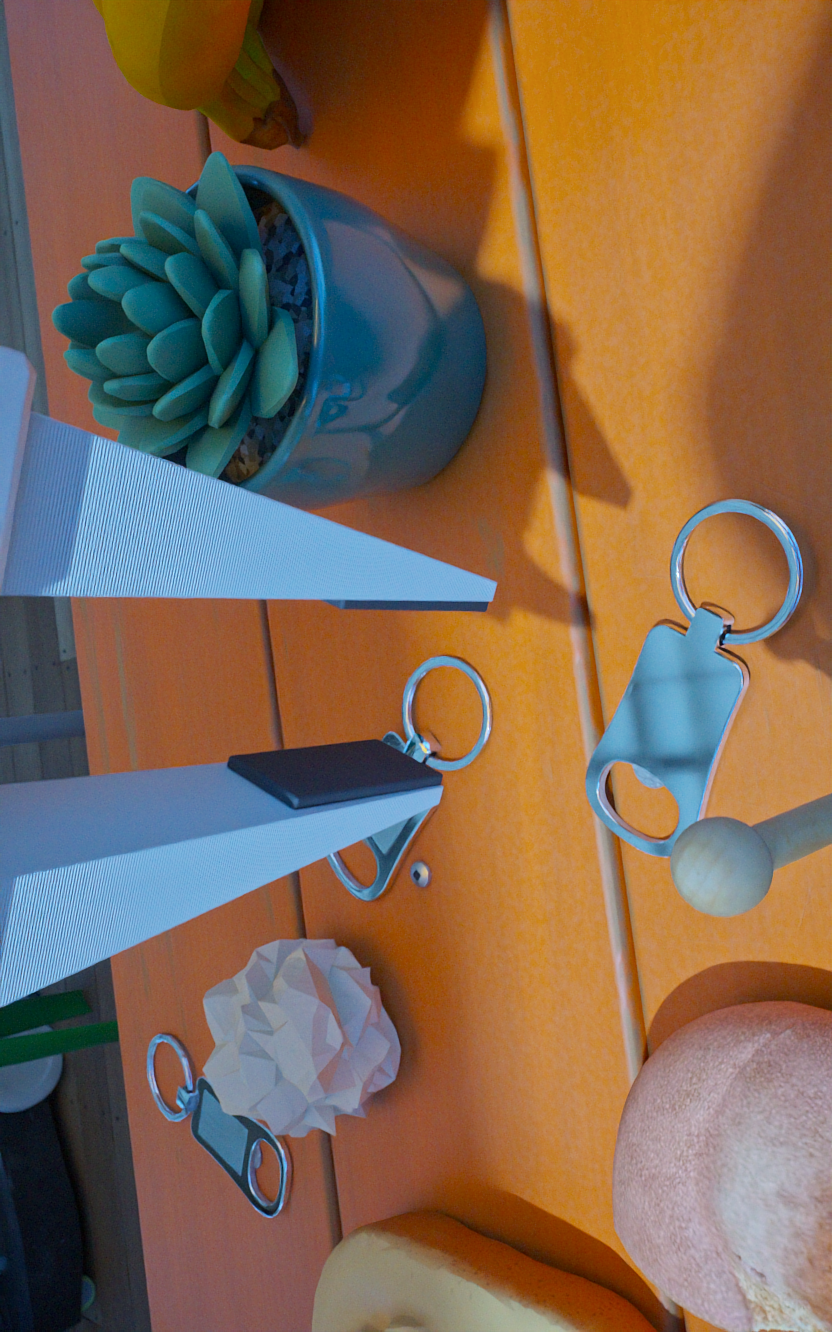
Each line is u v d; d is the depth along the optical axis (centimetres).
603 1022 27.6
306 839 15.1
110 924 12.7
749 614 24.3
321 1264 36.0
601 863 27.4
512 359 28.5
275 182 24.6
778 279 23.4
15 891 11.5
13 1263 233.6
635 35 25.5
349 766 16.6
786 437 23.4
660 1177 21.9
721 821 13.3
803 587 23.4
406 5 30.4
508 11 28.1
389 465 27.4
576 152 26.8
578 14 26.5
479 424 29.4
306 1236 36.5
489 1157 30.5
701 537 25.0
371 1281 29.4
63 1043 206.4
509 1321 26.3
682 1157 21.6
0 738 150.7
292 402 26.6
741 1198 20.4
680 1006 26.0
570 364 27.2
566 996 28.4
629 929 27.4
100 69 41.5
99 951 12.8
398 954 32.7
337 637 33.8
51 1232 234.8
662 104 25.1
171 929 41.2
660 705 25.4
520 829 29.1
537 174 27.6
